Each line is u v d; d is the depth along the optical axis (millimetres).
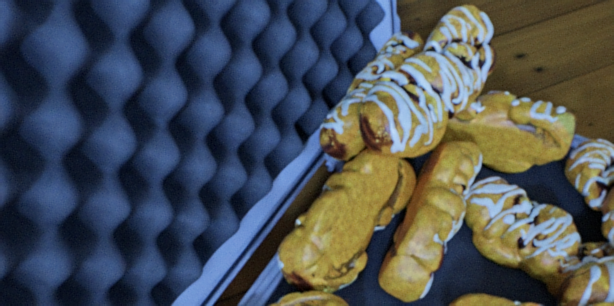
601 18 835
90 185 300
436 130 392
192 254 376
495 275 426
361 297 411
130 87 292
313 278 372
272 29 389
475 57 406
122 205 304
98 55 280
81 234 311
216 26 341
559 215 411
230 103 378
